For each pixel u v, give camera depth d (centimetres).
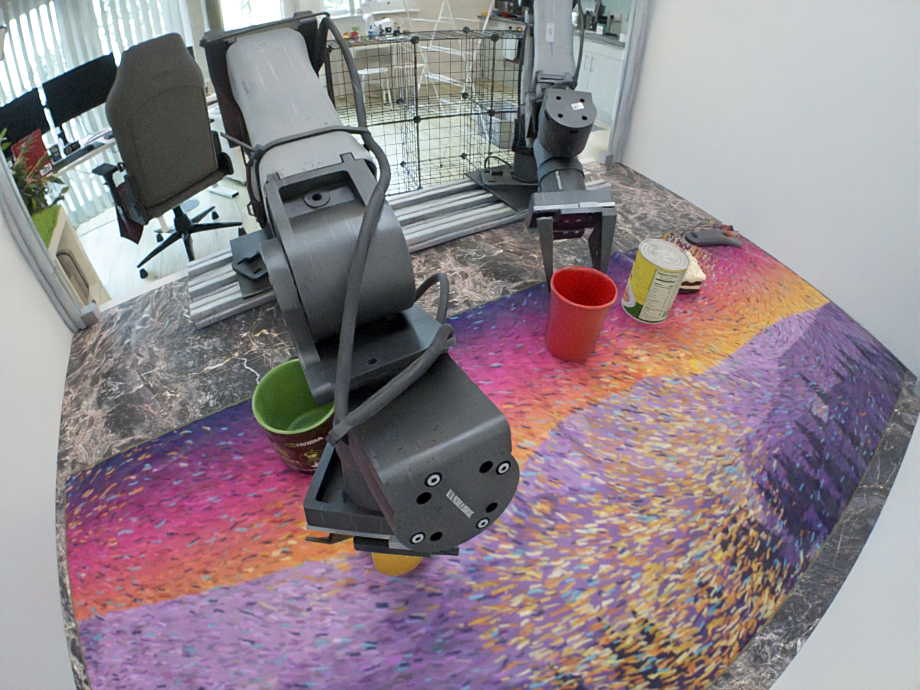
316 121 20.7
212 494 40.2
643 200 88.8
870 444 44.1
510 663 30.5
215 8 253.2
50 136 203.7
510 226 77.9
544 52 50.5
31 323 43.1
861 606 24.5
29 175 123.0
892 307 55.1
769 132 65.8
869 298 59.1
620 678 29.0
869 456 42.8
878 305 57.7
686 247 74.9
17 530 26.7
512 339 57.3
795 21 49.5
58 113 164.9
